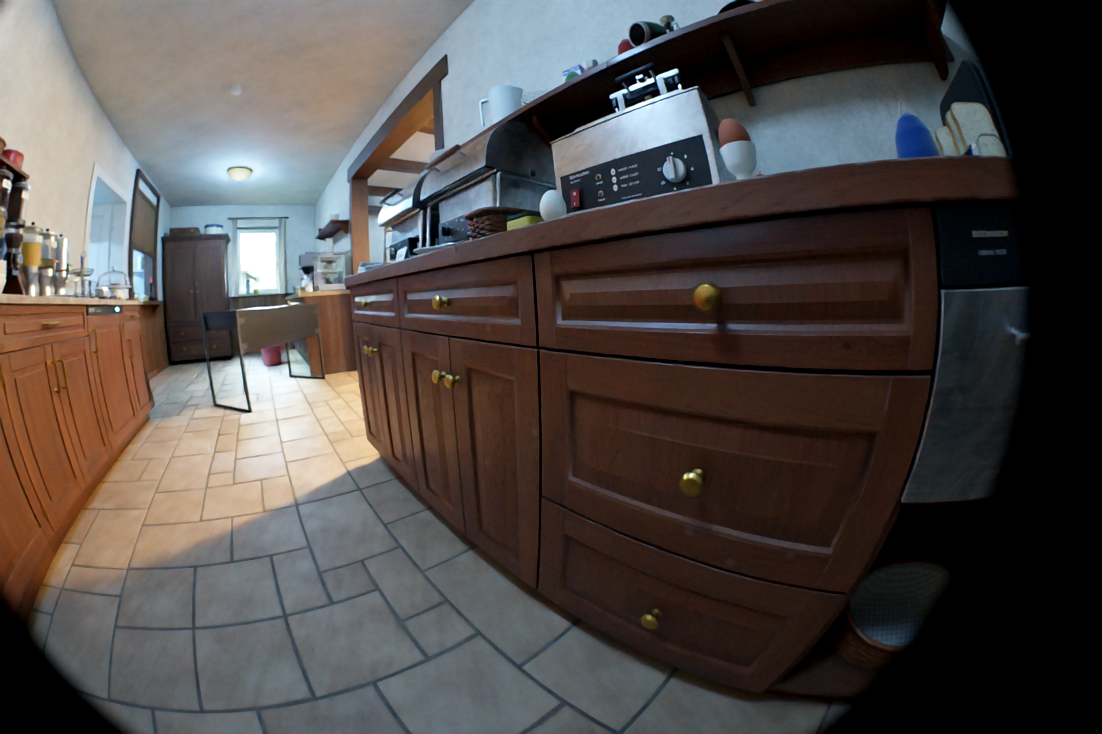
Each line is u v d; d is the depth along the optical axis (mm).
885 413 135
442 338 803
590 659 393
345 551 808
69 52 543
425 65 1978
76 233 1240
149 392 1611
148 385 1616
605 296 438
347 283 1423
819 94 419
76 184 1146
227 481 1107
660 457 368
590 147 606
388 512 1044
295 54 1711
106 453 824
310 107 2448
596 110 982
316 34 1571
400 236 1426
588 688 314
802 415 221
